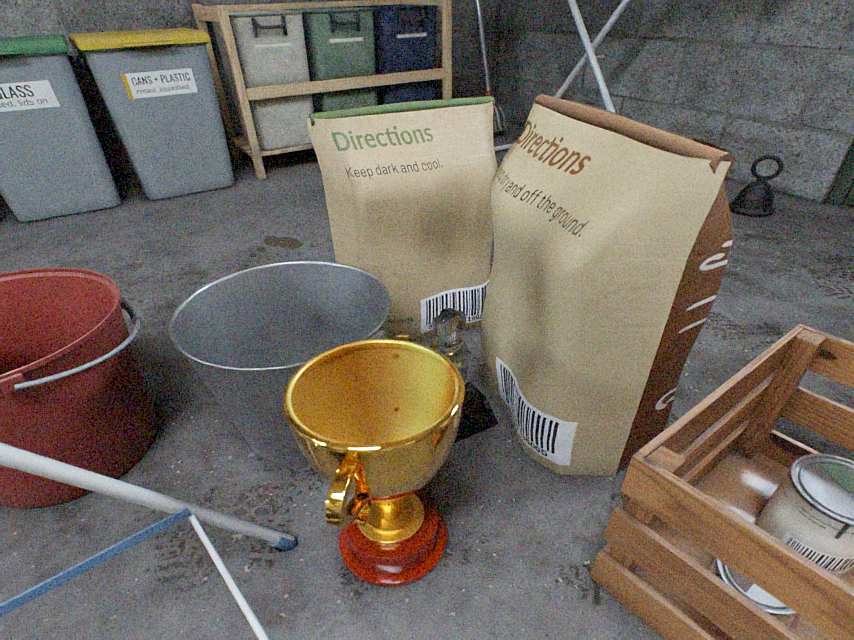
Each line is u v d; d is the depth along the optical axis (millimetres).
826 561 594
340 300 863
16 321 812
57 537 693
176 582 637
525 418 741
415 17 1938
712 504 436
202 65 1639
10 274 784
